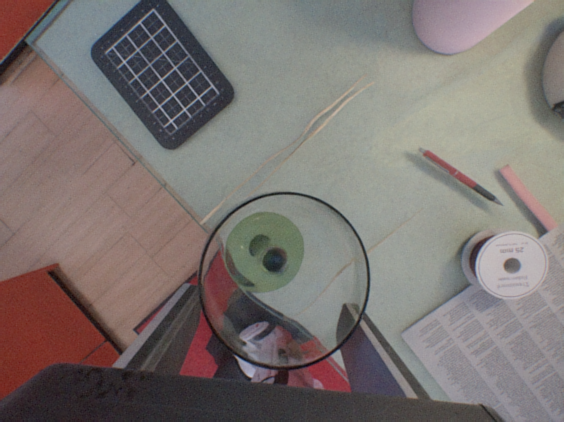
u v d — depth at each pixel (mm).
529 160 336
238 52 335
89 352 1183
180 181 354
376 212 349
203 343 1349
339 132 340
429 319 352
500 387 359
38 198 1307
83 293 1350
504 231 336
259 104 340
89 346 1200
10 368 924
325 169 346
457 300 348
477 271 316
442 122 335
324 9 326
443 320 352
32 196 1307
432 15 282
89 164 1281
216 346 1166
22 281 1142
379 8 324
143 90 334
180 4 331
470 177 340
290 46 332
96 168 1282
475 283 344
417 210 347
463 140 336
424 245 351
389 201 347
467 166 339
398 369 73
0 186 1308
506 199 341
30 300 1120
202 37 334
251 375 994
